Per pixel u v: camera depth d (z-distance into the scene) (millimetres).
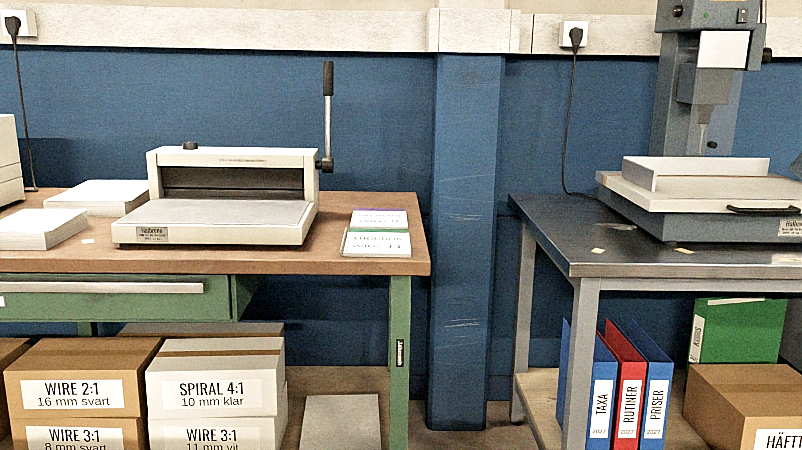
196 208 1610
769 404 1719
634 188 1631
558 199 2078
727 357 2065
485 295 2127
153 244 1516
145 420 1731
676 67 1833
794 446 1685
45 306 1475
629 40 2069
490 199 2049
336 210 1880
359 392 2086
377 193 2125
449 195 2043
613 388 1628
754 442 1676
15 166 1866
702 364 1937
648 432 1659
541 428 1901
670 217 1545
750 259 1477
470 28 1892
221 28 2037
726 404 1740
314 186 1723
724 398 1750
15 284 1426
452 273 2106
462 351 2174
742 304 2028
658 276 1443
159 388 1654
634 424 1653
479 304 2134
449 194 2042
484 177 2031
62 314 1481
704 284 1498
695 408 1901
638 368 1616
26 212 1610
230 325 2131
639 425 1655
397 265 1425
